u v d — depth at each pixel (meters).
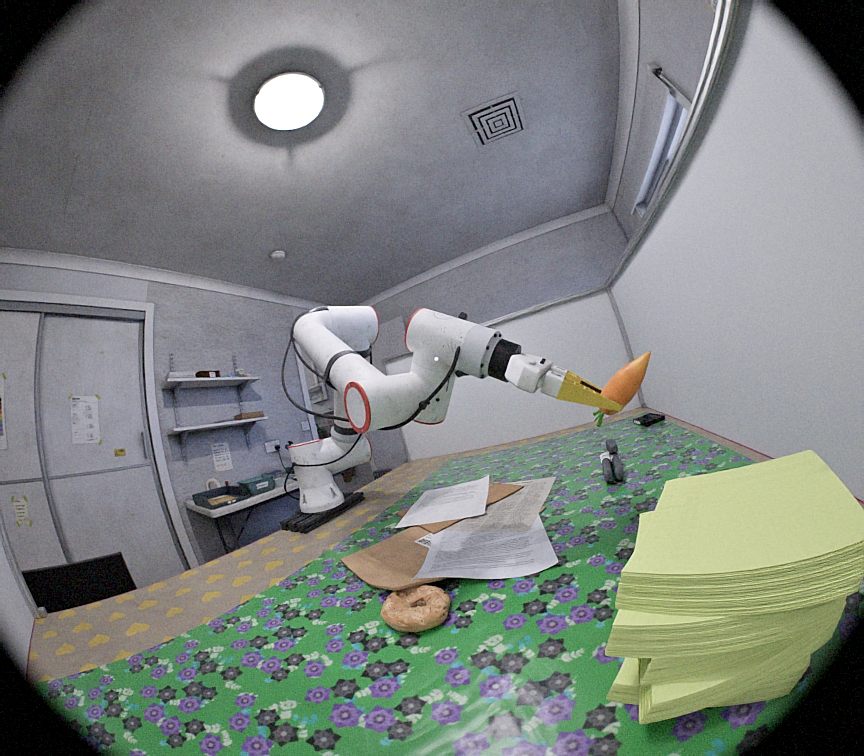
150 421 1.288
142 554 0.944
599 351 1.109
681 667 0.052
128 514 0.980
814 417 0.128
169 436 1.398
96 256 0.967
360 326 0.755
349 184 1.502
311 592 0.367
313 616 0.297
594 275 2.323
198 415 1.644
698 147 0.221
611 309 1.084
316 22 0.466
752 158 0.127
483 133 1.269
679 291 0.504
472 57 0.763
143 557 0.940
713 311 0.381
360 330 0.757
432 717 0.117
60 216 0.525
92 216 0.715
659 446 0.558
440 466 1.175
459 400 1.379
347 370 0.463
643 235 0.585
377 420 0.398
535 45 0.672
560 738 0.064
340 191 1.540
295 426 2.434
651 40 0.387
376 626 0.270
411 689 0.157
